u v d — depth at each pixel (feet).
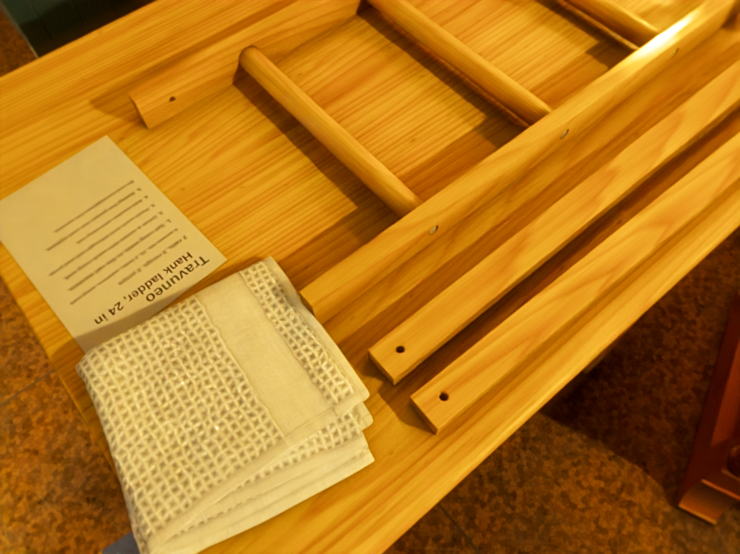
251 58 2.011
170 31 2.239
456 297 1.584
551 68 2.078
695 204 1.706
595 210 1.707
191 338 1.532
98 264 1.739
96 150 1.956
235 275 1.648
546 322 1.540
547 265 1.691
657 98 1.992
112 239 1.780
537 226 1.687
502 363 1.489
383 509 1.385
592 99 1.831
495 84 1.927
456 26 2.202
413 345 1.521
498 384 1.524
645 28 2.023
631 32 2.050
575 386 4.199
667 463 3.923
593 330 1.589
